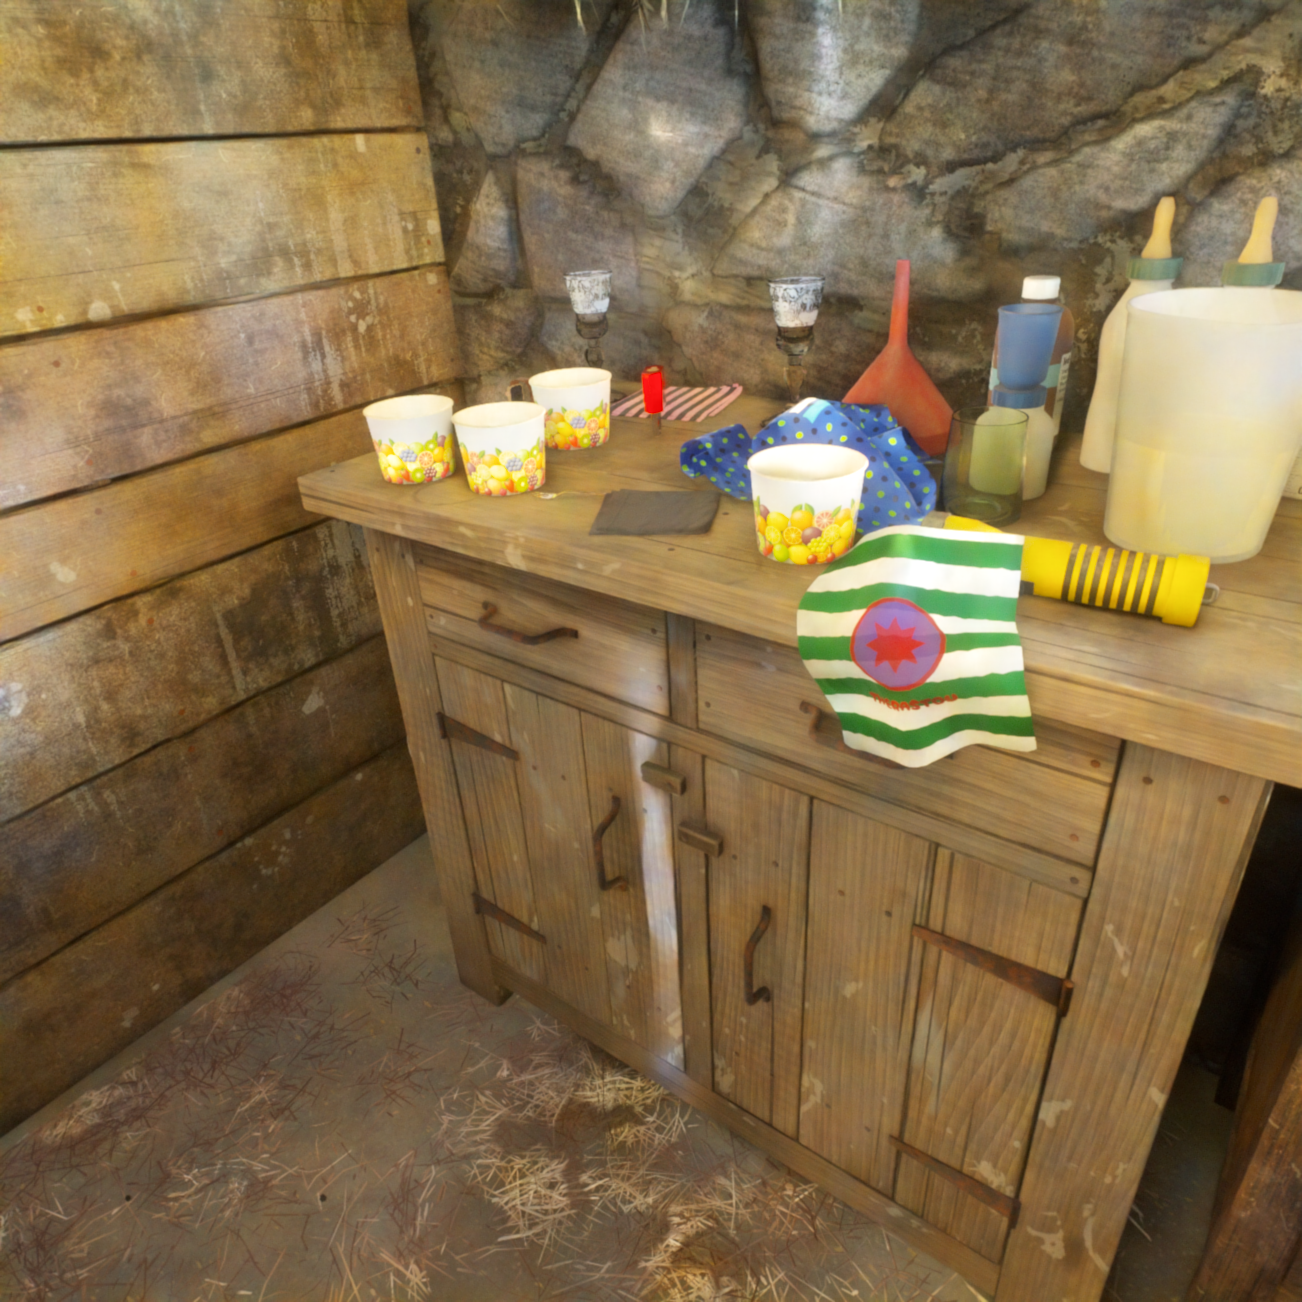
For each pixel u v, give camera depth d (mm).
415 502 966
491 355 1560
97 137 1088
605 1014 1254
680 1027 1153
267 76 1224
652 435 1132
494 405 1008
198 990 1499
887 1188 1033
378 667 1630
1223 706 553
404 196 1431
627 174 1257
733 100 1135
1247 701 557
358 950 1572
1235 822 624
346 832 1664
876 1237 1120
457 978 1510
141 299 1168
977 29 964
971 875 778
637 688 936
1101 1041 768
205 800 1425
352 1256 1137
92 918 1327
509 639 1032
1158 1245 1094
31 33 1013
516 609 1002
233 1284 1117
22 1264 1152
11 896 1229
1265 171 865
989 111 972
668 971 1117
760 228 1176
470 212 1484
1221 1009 1236
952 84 985
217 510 1319
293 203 1293
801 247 1150
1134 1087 767
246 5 1181
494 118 1356
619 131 1235
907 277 970
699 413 1193
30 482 1122
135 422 1201
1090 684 594
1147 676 588
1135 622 650
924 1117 944
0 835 1199
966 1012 847
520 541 876
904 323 990
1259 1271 731
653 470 1012
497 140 1374
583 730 1021
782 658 805
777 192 1154
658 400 1089
